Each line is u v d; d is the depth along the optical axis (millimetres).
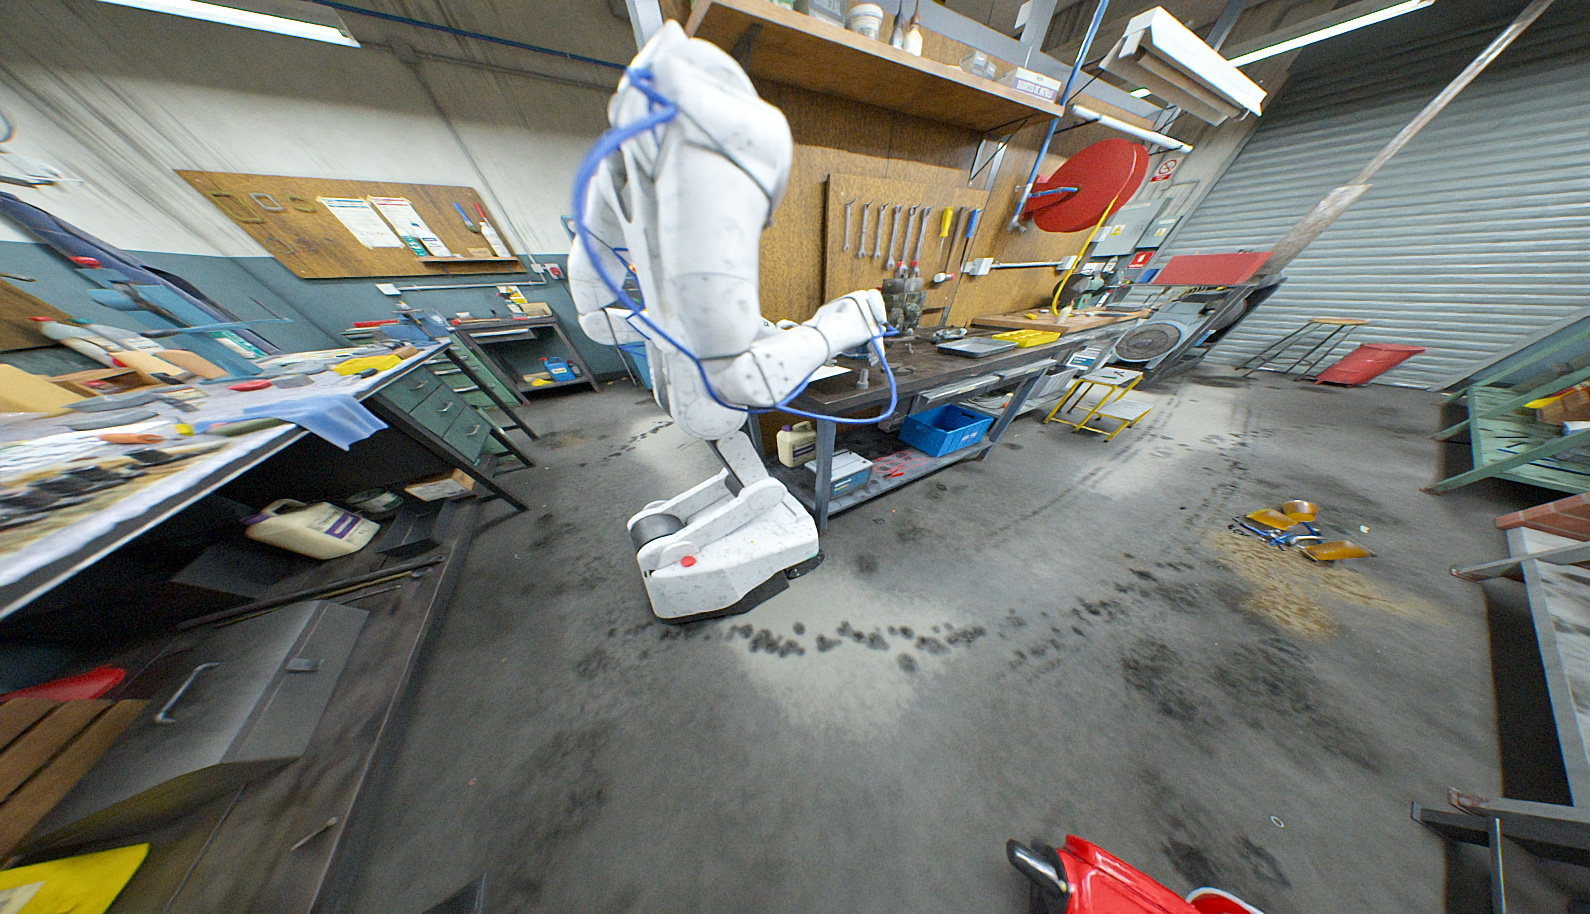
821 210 951
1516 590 1013
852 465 1244
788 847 612
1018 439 1994
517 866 603
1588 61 1721
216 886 496
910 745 736
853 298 457
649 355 629
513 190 2230
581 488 1691
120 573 931
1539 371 2158
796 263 1024
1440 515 1307
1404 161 2173
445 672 910
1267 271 2109
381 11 1624
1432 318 2325
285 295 2062
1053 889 482
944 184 1091
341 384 952
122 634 857
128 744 555
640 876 588
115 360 1071
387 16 1617
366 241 2053
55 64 1375
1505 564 989
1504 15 1813
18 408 745
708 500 1009
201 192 1693
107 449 599
